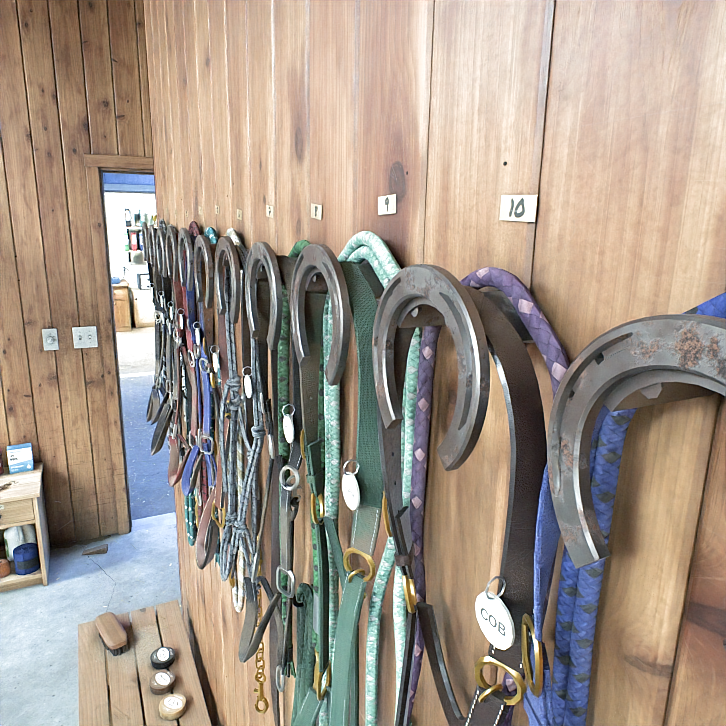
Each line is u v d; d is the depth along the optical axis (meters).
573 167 0.325
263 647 1.036
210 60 1.089
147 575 3.063
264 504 0.774
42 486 3.182
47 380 3.100
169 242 1.312
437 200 0.450
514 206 0.370
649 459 0.298
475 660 0.459
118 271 9.790
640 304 0.294
